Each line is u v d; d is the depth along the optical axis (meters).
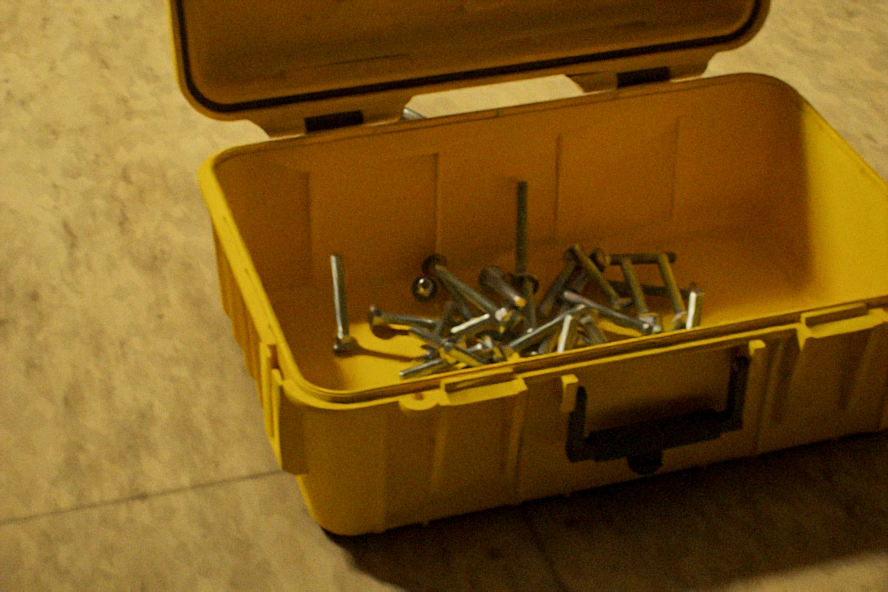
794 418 1.352
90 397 1.419
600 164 1.557
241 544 1.291
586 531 1.307
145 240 1.592
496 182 1.535
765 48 1.889
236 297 1.429
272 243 1.500
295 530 1.303
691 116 1.561
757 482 1.352
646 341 1.257
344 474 1.251
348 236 1.518
